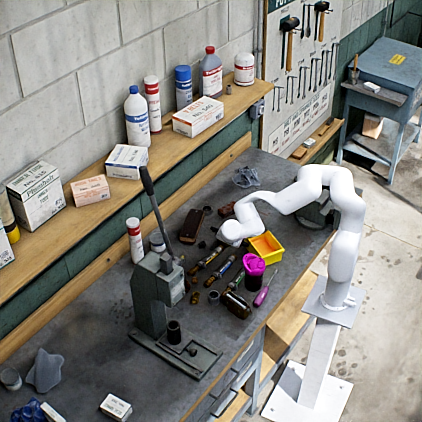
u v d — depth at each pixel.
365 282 3.322
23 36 1.439
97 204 1.747
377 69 3.698
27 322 1.906
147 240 2.364
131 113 1.868
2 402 1.731
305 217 2.410
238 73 2.322
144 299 1.783
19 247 1.597
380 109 3.761
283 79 2.938
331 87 3.630
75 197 1.708
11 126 1.541
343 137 4.124
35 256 1.567
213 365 1.860
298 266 2.227
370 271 3.393
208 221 2.451
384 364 2.843
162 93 2.115
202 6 2.096
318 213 2.347
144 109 1.878
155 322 1.856
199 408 1.855
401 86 3.546
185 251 2.307
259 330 2.033
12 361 1.869
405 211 3.838
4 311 1.810
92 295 2.123
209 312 2.052
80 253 2.068
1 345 1.823
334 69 3.553
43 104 1.617
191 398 1.763
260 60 2.680
